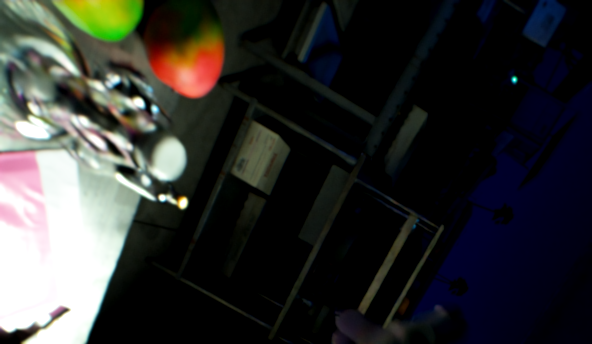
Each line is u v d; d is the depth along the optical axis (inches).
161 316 94.06
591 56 424.47
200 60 17.79
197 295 105.70
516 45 229.62
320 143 69.88
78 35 15.34
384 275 73.45
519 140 441.80
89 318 24.58
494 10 133.41
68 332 23.52
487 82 162.03
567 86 432.15
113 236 22.75
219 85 69.40
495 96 426.36
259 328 181.92
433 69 76.40
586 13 408.55
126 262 72.15
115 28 14.09
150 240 75.16
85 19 13.41
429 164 565.27
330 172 73.06
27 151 15.88
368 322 7.06
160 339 99.66
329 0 73.10
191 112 67.14
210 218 75.32
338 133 88.26
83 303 23.39
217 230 80.29
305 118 109.35
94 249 21.94
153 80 19.63
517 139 442.14
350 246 84.07
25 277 18.57
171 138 7.81
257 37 72.62
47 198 17.73
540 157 497.24
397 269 574.12
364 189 81.38
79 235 20.43
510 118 429.61
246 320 157.27
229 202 78.77
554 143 448.52
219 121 75.34
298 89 80.05
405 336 5.05
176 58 17.15
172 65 17.32
